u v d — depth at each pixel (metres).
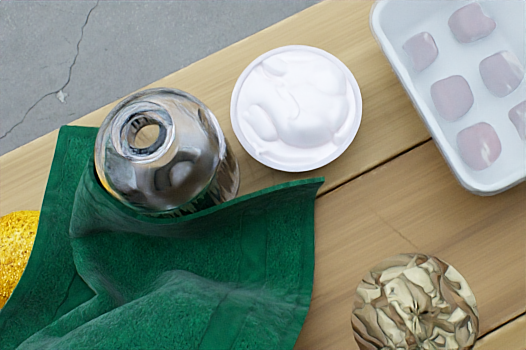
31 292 0.546
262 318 0.511
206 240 0.577
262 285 0.561
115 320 0.489
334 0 0.640
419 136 0.601
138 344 0.478
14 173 0.605
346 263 0.572
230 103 0.616
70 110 1.552
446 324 0.540
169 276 0.554
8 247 0.549
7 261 0.546
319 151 0.557
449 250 0.572
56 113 1.552
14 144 1.535
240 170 0.598
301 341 0.556
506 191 0.584
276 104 0.556
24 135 1.540
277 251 0.573
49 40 1.603
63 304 0.560
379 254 0.573
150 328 0.484
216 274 0.569
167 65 1.574
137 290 0.561
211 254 0.574
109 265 0.563
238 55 0.628
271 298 0.543
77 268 0.546
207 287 0.521
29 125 1.546
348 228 0.580
